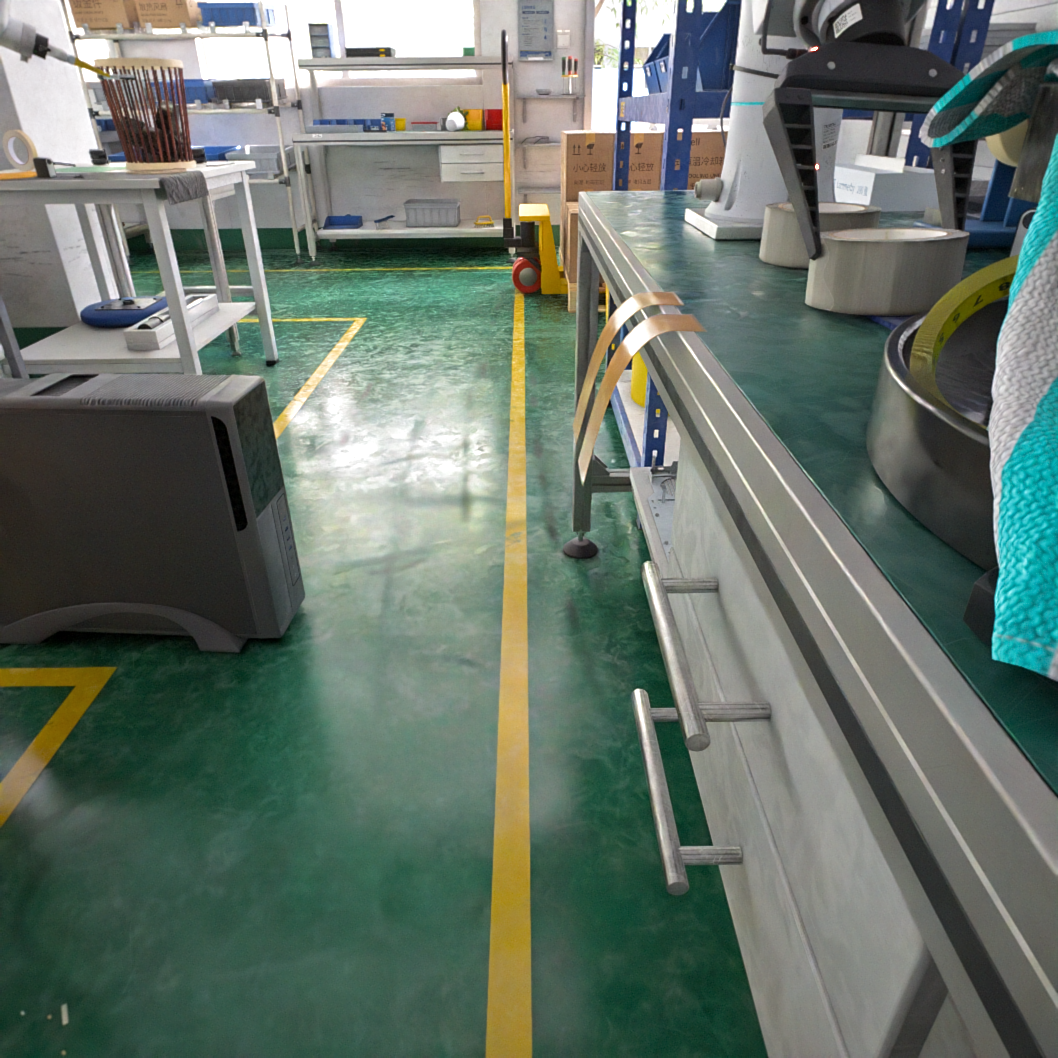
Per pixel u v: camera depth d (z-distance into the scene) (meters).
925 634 0.213
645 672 1.357
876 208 0.698
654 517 1.404
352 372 2.944
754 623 0.381
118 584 1.387
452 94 5.154
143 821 1.082
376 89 5.136
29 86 2.716
